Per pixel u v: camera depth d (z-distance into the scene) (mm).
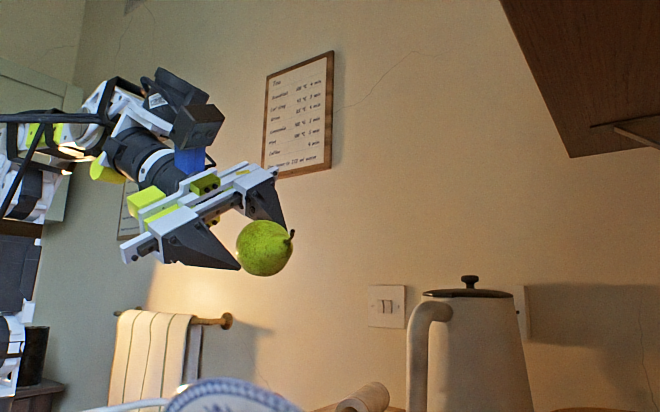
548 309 668
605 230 641
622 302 612
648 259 603
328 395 884
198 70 1425
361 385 842
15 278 601
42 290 1865
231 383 161
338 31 1062
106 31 1969
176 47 1545
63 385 1472
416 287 810
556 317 659
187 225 390
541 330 669
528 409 473
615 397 597
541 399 651
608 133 534
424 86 881
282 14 1209
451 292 499
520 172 733
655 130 522
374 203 903
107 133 494
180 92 449
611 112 474
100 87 490
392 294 830
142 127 486
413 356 441
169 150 460
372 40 990
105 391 1406
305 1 1159
